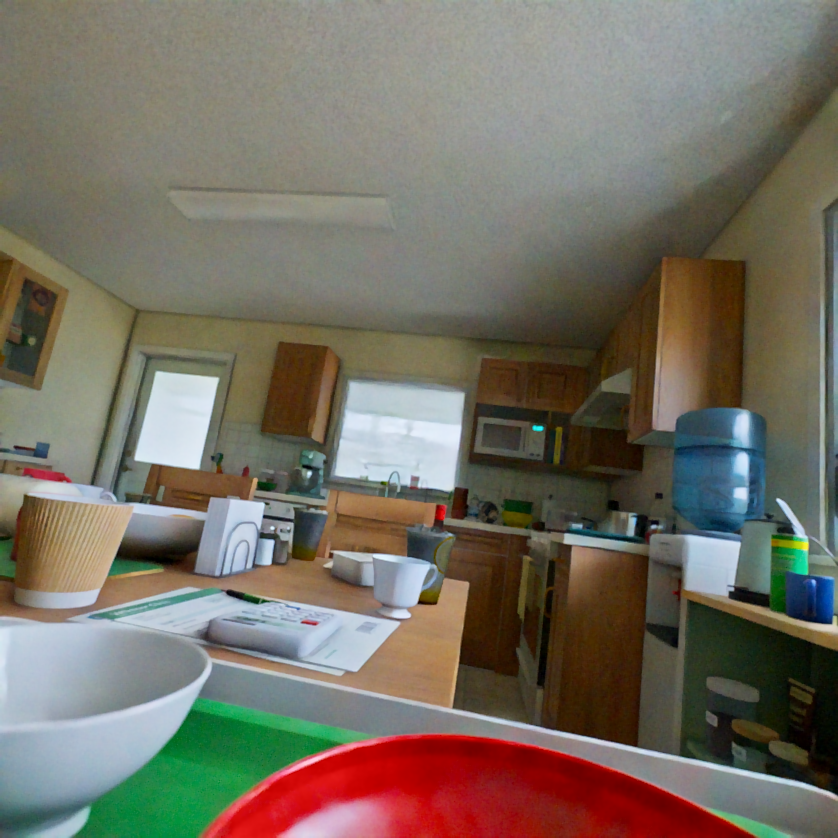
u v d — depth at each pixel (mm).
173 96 1900
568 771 213
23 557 473
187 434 4217
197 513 1036
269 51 1646
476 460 3470
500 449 3308
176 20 1584
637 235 2328
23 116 2133
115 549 525
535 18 1416
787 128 1649
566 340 3685
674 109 1640
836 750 1156
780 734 1254
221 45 1650
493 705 2385
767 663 1288
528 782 216
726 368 1856
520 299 3142
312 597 718
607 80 1573
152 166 2346
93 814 192
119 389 4266
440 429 3893
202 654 224
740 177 1888
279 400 3680
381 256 2864
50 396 3634
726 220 2137
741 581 1207
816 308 1436
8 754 140
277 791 167
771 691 1274
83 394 3924
